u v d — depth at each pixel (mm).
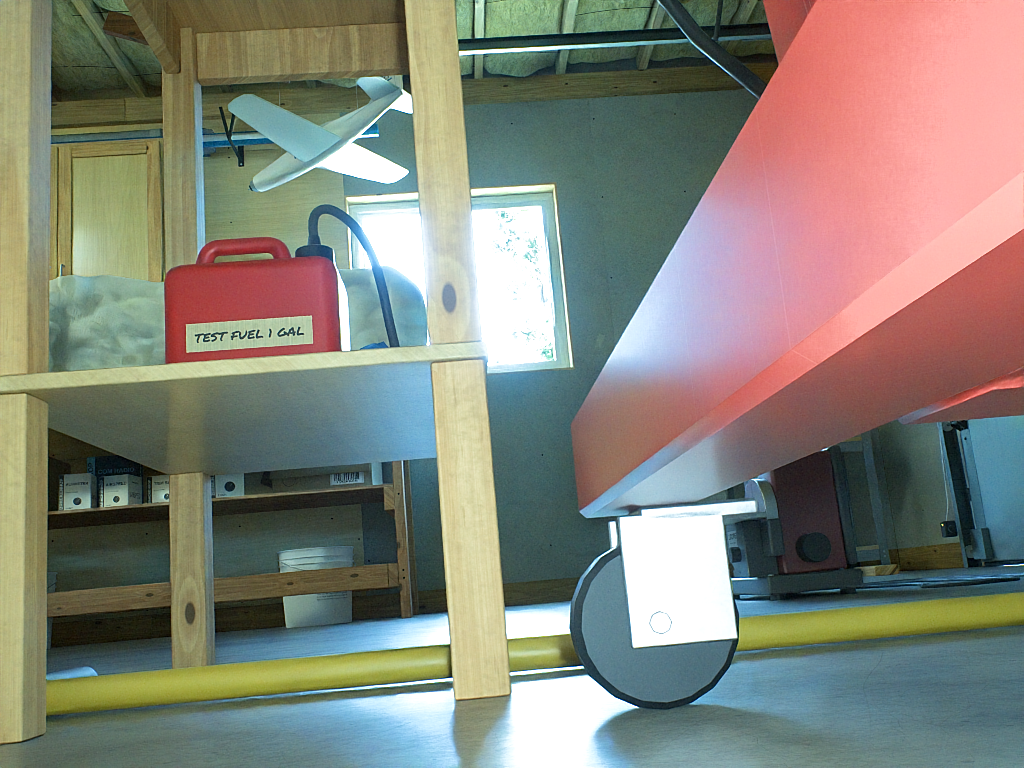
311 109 4794
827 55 166
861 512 4558
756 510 531
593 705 561
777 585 2038
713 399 257
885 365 199
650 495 463
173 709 771
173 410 779
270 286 967
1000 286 147
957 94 126
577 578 4437
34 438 683
